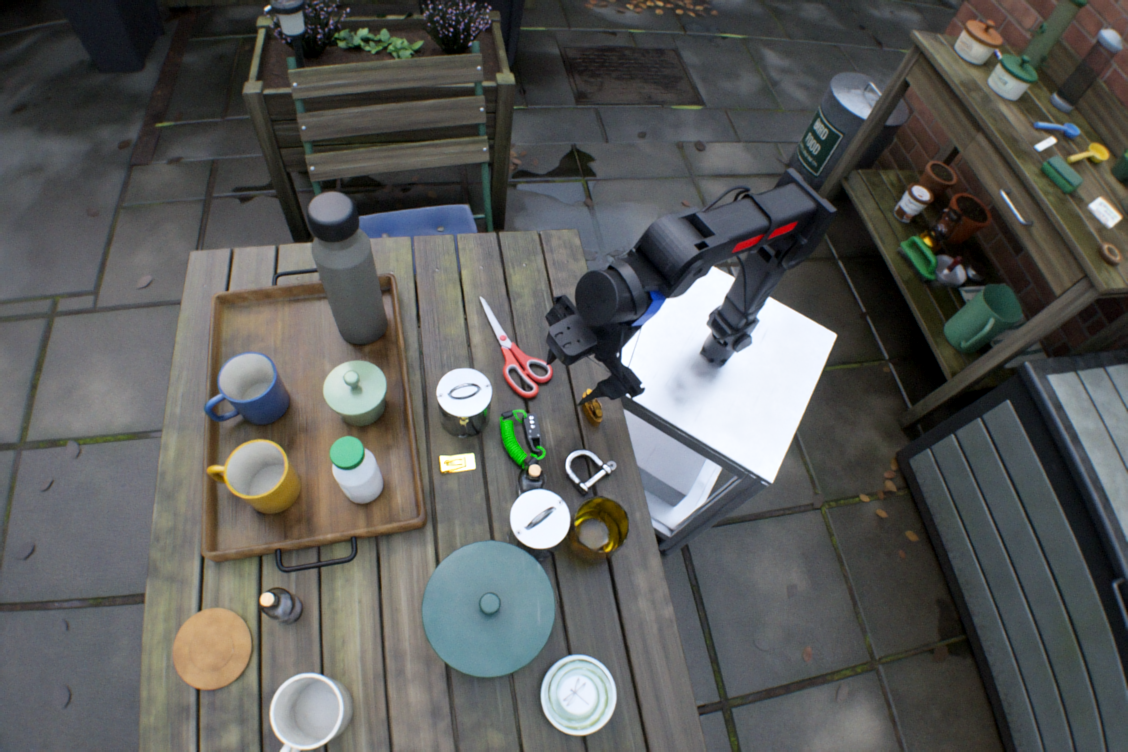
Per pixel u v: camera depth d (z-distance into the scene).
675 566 1.588
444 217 1.429
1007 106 1.482
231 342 0.936
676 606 1.536
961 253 1.957
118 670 1.291
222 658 0.716
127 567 1.411
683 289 0.672
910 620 1.583
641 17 2.927
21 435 1.535
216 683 0.700
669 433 1.111
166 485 0.819
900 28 3.296
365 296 0.860
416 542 0.827
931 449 1.665
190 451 0.848
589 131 2.423
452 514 0.852
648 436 1.492
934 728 1.440
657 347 1.152
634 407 1.110
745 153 2.478
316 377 0.925
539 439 0.912
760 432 1.086
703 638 1.504
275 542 0.771
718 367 1.146
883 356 2.036
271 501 0.766
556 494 0.886
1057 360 1.334
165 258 1.879
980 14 1.914
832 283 2.169
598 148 2.377
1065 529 1.244
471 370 0.879
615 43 2.773
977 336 1.601
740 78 2.758
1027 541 1.350
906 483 1.794
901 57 3.112
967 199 1.917
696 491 1.543
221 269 1.011
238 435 0.863
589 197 2.240
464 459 0.890
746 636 1.518
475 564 0.747
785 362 1.171
